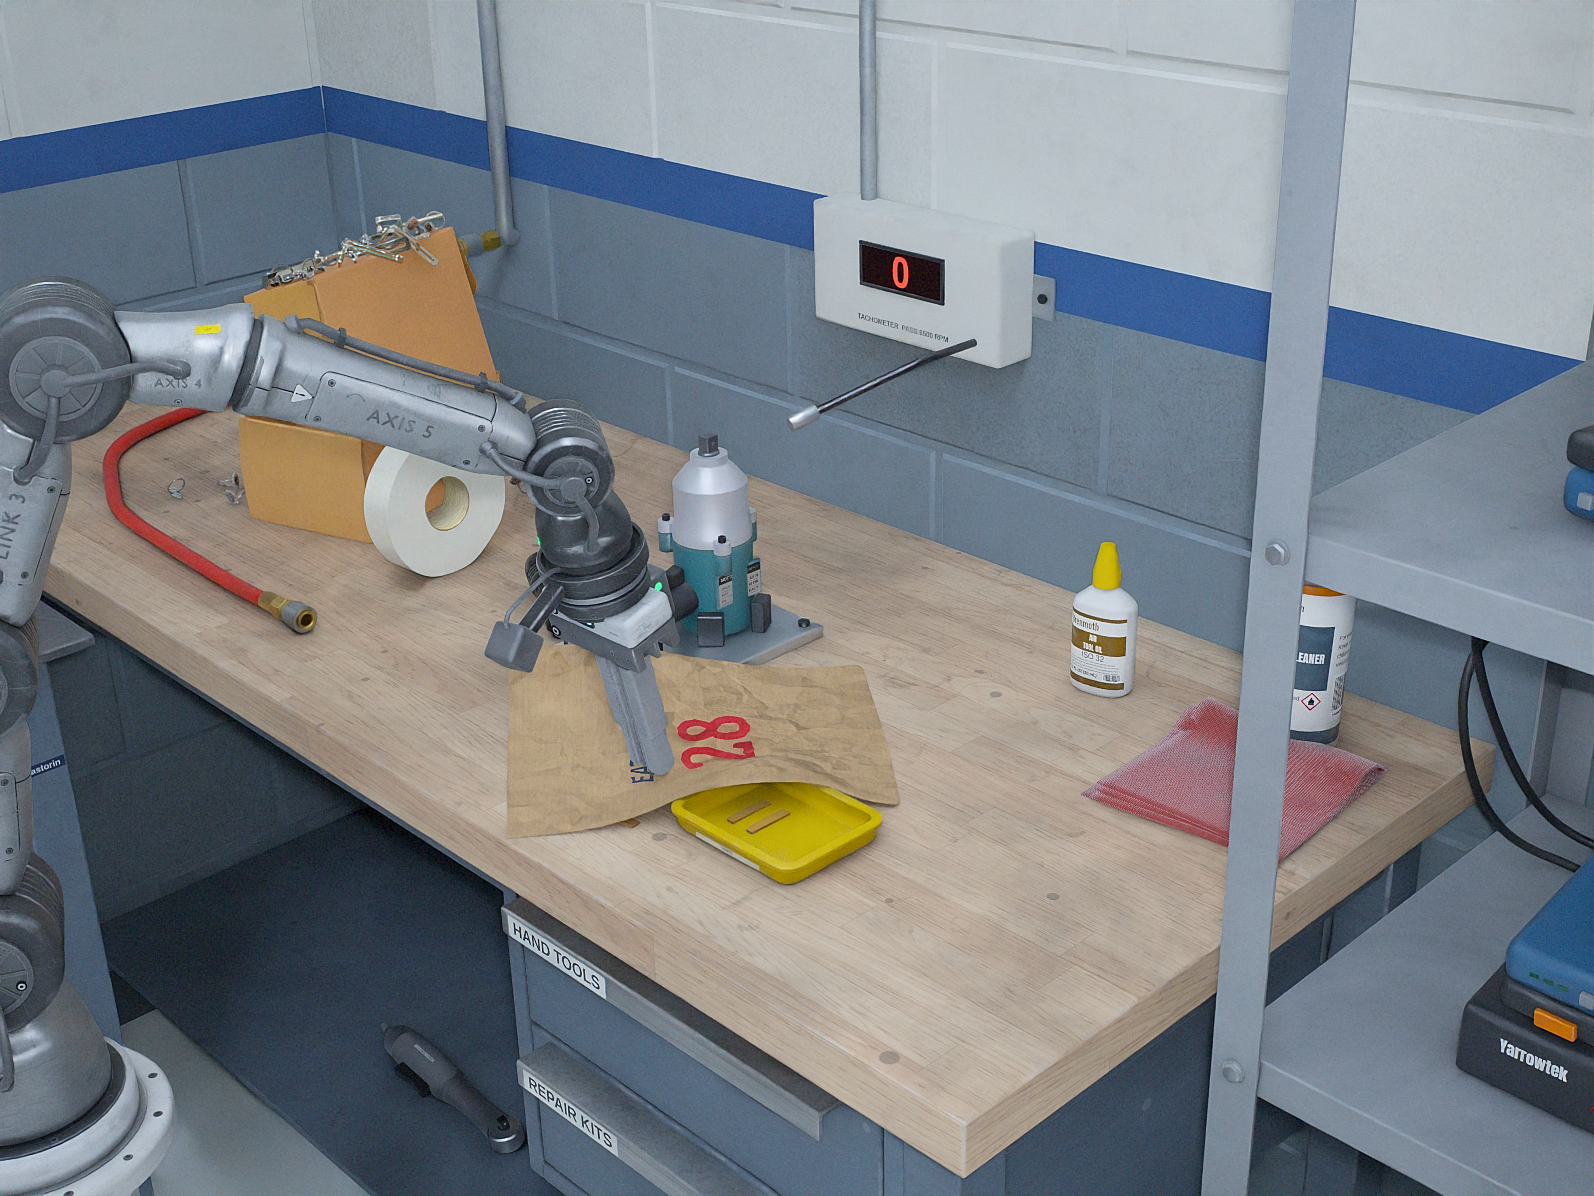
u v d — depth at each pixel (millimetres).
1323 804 1523
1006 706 1695
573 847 1507
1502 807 1632
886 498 2057
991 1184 1322
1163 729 1652
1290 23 1552
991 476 1938
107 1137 1231
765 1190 1477
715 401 2212
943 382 1946
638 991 1462
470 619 1879
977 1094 1235
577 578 1222
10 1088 1184
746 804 1549
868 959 1367
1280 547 1144
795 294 2068
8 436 1070
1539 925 1212
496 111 2307
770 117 2008
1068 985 1334
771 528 2061
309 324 1122
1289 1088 1279
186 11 2440
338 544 2051
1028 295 1819
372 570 1988
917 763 1610
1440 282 1527
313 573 1985
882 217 1868
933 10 1810
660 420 2295
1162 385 1752
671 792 1558
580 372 2381
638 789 1578
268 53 2532
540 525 1214
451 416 1149
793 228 2033
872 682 1742
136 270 2491
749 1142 1471
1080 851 1485
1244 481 1720
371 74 2509
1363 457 1625
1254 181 1620
